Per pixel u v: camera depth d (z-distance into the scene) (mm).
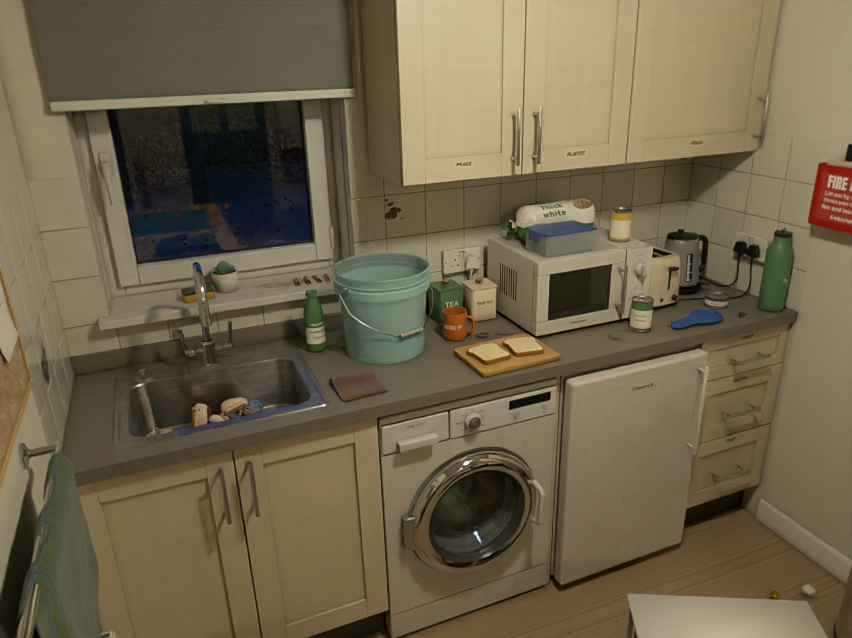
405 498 2017
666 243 2598
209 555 1822
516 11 1908
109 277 2186
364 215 2272
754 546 2579
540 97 2028
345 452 1882
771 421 2587
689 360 2227
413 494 2024
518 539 2199
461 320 2209
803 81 2234
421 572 2144
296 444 1803
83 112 2002
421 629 2248
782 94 2315
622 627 2234
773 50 2319
